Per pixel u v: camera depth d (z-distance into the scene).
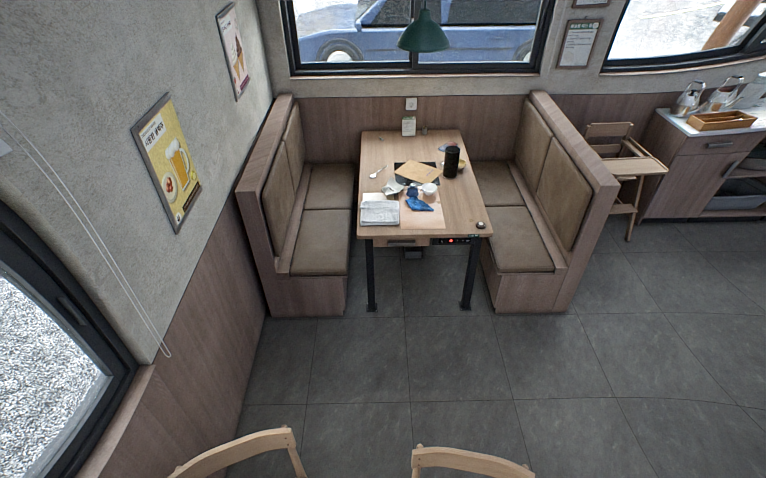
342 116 3.280
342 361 2.572
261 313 2.764
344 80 3.094
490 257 2.863
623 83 3.143
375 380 2.474
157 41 1.505
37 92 1.017
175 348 1.602
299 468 1.641
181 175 1.659
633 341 2.666
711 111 3.117
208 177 1.942
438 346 2.648
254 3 2.699
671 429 2.260
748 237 3.428
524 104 3.159
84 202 1.123
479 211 2.522
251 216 2.254
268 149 2.477
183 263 1.682
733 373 2.524
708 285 3.032
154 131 1.459
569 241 2.463
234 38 2.291
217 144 2.055
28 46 1.020
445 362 2.561
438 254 3.292
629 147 3.170
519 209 3.012
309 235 2.804
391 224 2.420
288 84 3.105
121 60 1.299
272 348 2.647
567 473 2.083
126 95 1.314
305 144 3.436
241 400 2.342
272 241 2.406
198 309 1.813
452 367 2.535
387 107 3.238
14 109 0.966
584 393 2.400
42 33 1.057
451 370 2.520
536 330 2.737
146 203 1.417
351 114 3.270
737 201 3.446
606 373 2.496
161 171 1.505
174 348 1.594
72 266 1.114
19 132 0.968
